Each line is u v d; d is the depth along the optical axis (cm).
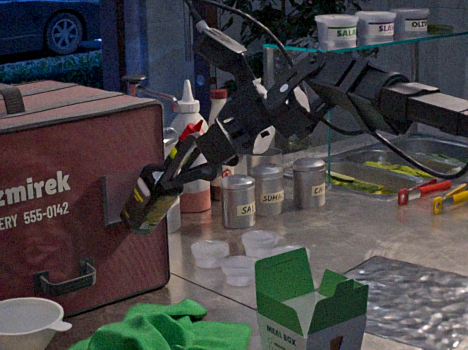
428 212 174.6
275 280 108.3
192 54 404.6
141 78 161.8
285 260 109.2
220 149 87.5
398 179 200.5
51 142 122.9
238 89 92.0
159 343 113.7
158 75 393.9
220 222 172.9
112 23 386.0
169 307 132.6
